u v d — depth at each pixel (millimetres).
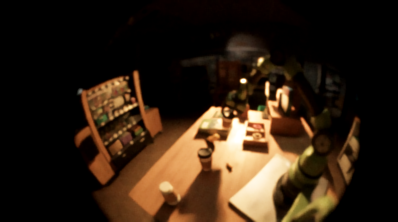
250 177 463
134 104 1476
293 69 216
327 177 337
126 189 1003
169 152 634
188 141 728
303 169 242
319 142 194
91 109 840
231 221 291
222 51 5262
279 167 473
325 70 3241
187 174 495
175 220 288
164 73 4738
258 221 267
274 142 666
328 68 3311
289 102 647
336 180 801
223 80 2940
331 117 2634
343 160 862
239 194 381
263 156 571
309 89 205
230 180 460
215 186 436
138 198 341
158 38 4246
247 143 663
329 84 3493
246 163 541
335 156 1189
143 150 1769
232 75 2690
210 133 795
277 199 304
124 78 1341
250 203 339
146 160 1551
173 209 330
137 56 4111
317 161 199
